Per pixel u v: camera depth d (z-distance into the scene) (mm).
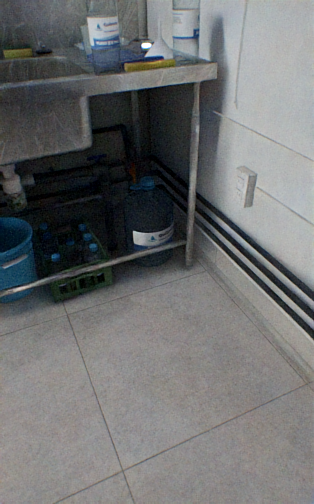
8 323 1363
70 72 1273
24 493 915
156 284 1515
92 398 1115
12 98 933
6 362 1226
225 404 1089
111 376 1174
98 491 914
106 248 1722
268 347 1250
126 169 1672
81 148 1193
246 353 1232
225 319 1354
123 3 1458
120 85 1024
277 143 1020
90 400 1110
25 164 1680
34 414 1079
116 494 908
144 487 919
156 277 1550
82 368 1200
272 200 1098
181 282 1521
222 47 1143
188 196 1387
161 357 1227
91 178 1851
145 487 919
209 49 1207
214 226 1411
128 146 1613
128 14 1487
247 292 1396
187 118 1462
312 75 864
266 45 972
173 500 895
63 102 1087
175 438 1013
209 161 1396
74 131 1149
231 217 1360
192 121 1214
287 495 897
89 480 934
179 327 1329
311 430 1022
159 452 985
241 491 907
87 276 1437
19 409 1092
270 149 1066
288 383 1139
